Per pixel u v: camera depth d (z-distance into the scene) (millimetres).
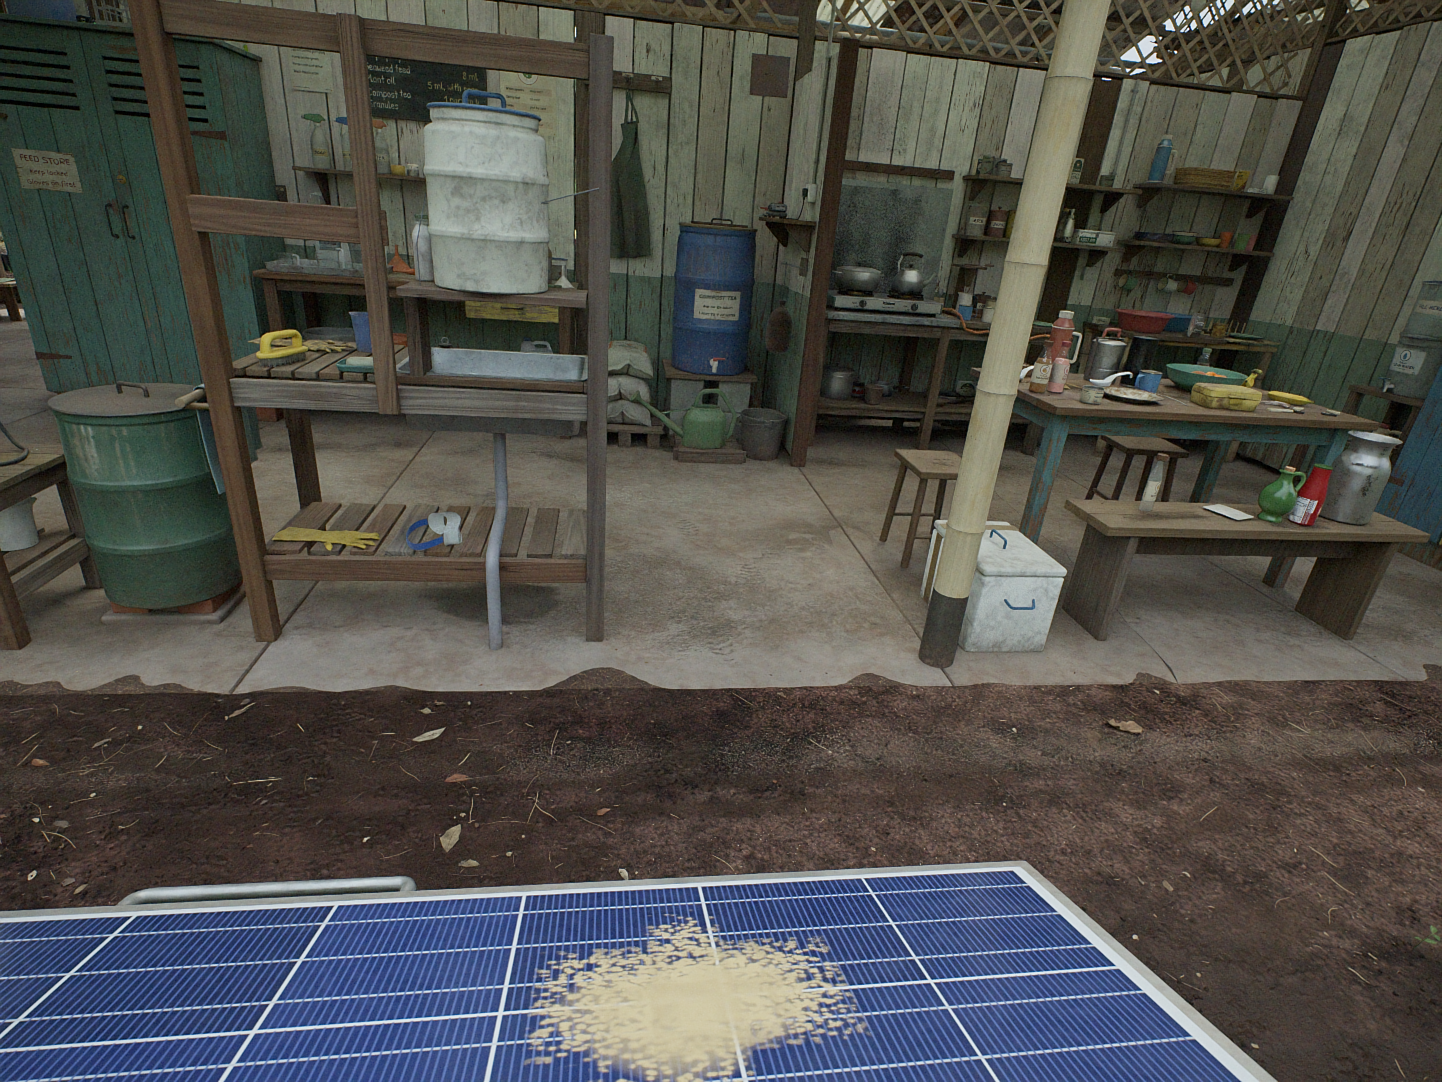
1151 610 2921
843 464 4375
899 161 4559
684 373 4376
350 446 3965
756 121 4369
